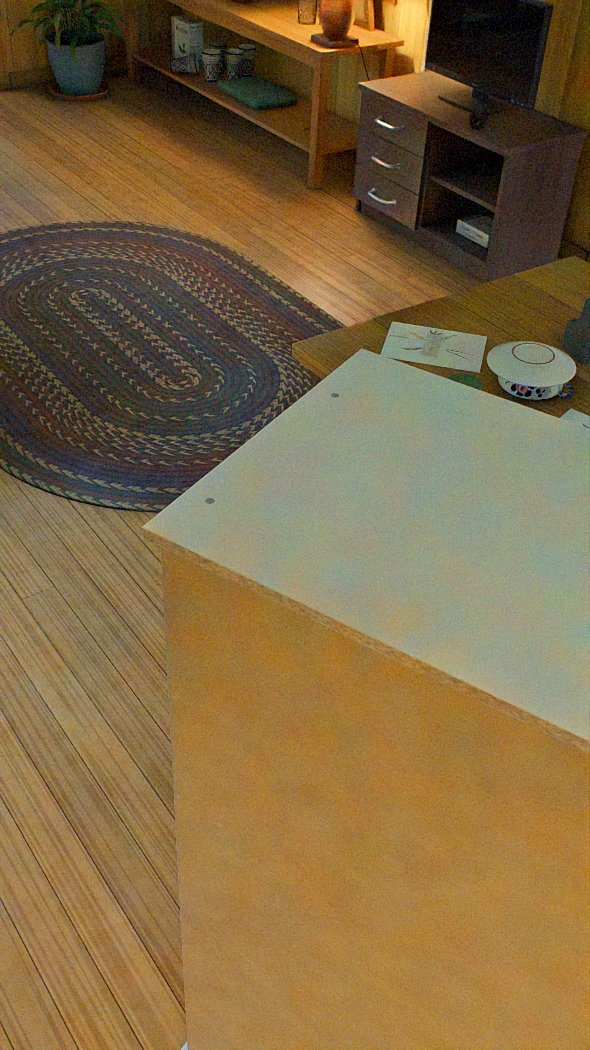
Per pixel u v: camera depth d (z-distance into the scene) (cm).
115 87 523.4
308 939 109.3
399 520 88.2
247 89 467.0
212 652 90.1
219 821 106.1
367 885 96.8
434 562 84.2
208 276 361.5
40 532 251.2
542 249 376.5
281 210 411.8
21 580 237.7
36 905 175.4
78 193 415.1
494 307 195.7
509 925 87.5
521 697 73.3
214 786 102.7
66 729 204.9
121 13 526.4
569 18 349.6
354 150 466.7
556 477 94.2
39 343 320.1
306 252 382.4
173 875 181.1
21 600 232.6
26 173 428.9
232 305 345.8
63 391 299.5
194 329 331.9
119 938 171.6
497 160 388.8
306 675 84.3
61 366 310.3
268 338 329.5
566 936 83.9
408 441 97.6
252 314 341.6
